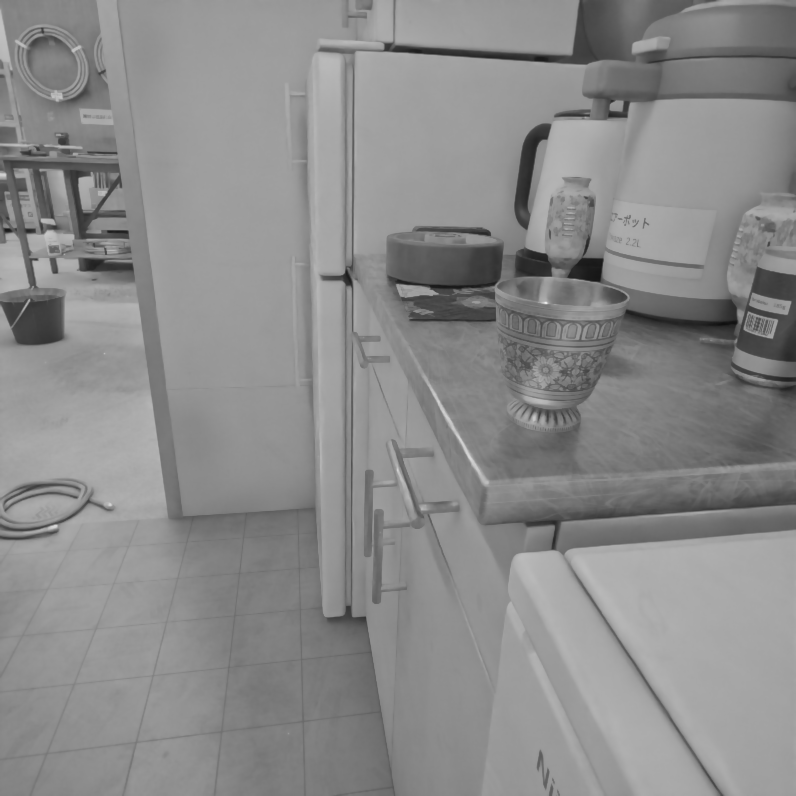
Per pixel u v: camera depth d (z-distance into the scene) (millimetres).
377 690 1207
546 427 386
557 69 964
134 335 3289
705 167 589
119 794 998
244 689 1198
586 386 372
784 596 280
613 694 238
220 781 1025
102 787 1008
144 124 1333
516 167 1013
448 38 937
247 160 1397
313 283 1198
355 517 1235
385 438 899
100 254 4310
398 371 764
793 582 289
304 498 1782
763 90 555
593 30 1155
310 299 1455
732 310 643
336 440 1157
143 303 1479
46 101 4256
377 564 731
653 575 290
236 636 1325
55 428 2223
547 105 983
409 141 968
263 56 1321
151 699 1169
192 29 1279
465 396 439
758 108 562
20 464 1974
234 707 1159
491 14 932
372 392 1035
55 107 4279
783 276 446
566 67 965
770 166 586
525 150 936
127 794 999
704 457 363
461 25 932
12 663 1236
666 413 423
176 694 1182
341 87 922
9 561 1528
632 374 496
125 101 1306
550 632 273
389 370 837
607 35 1106
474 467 345
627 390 462
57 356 2936
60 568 1510
